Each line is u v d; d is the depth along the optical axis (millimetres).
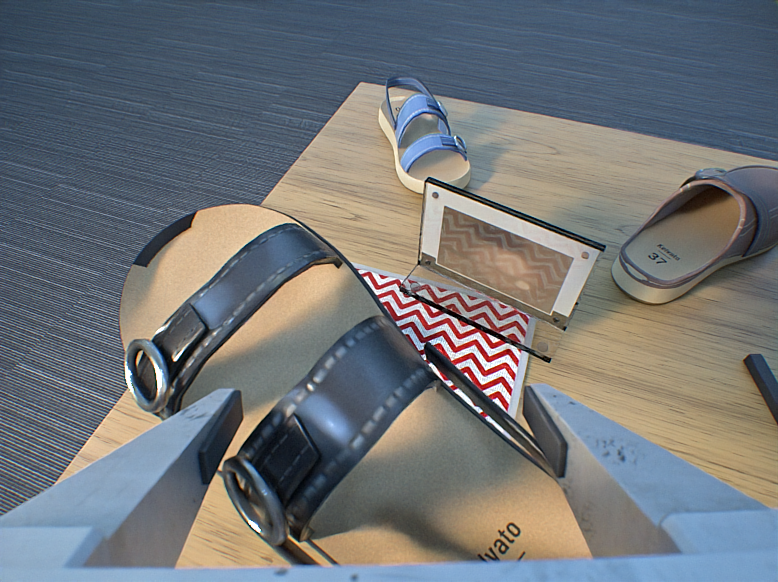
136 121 2185
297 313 201
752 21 2982
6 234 1716
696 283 505
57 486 93
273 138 2097
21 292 1545
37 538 72
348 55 2601
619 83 2433
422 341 462
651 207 591
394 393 131
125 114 2223
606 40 2755
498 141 677
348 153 657
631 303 495
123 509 86
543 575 55
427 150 587
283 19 2905
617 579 54
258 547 350
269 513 126
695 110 2278
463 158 618
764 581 53
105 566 75
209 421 125
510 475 169
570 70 2514
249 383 192
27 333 1444
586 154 660
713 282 514
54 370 1364
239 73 2471
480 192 606
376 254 537
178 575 55
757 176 527
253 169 1957
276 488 129
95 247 1675
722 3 3164
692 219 549
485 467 171
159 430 118
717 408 421
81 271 1604
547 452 128
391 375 137
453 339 463
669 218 538
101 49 2658
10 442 1227
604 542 99
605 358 453
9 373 1356
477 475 170
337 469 121
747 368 445
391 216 577
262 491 127
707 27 2904
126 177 1924
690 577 54
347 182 617
